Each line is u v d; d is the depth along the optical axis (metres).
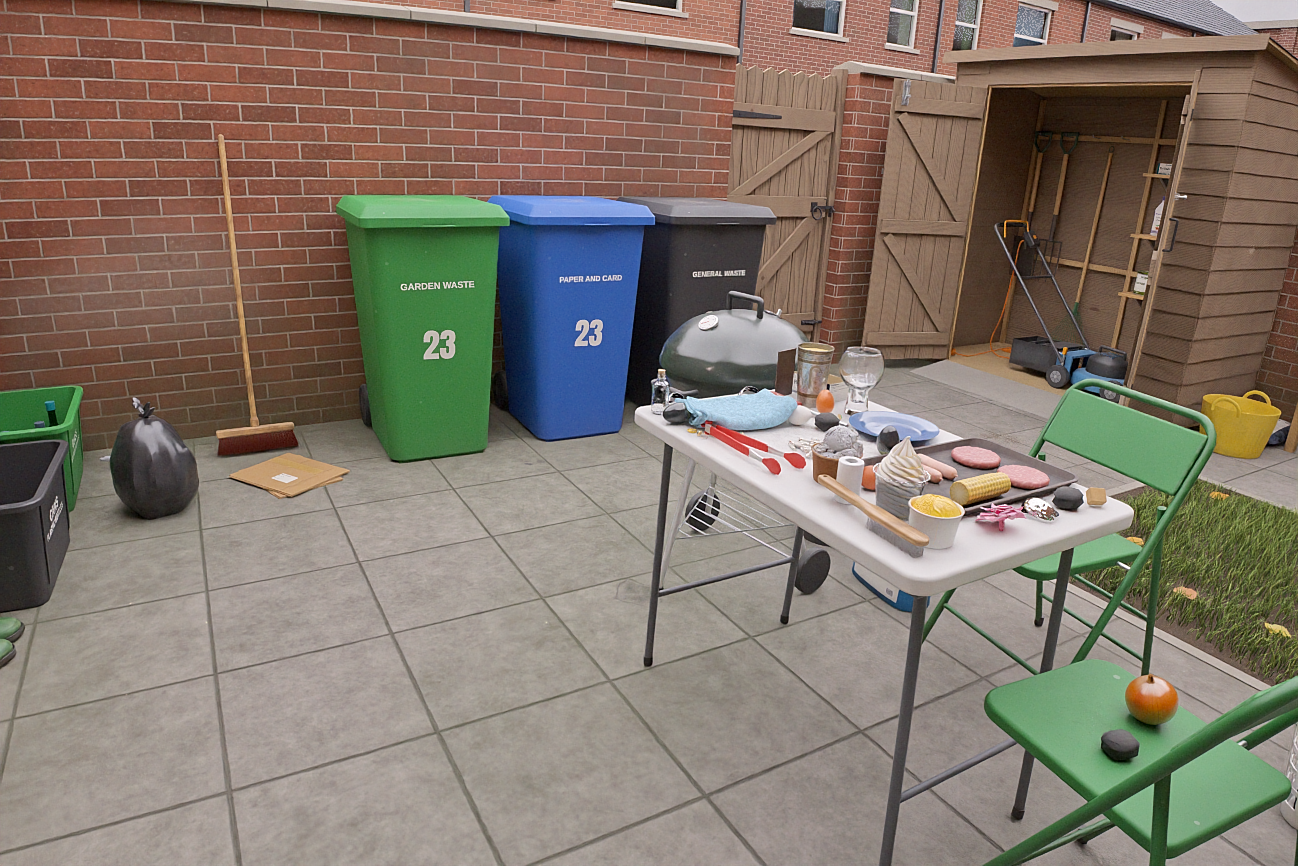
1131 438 1.954
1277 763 1.848
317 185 3.485
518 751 1.819
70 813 1.552
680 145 4.305
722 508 3.121
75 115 2.965
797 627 2.357
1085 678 1.415
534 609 2.384
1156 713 1.259
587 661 2.156
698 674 2.124
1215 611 2.466
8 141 2.882
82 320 3.191
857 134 4.873
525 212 3.323
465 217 3.110
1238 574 2.686
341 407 3.841
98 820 1.543
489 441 3.691
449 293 3.215
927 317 5.245
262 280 3.493
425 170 3.695
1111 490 3.455
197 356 3.454
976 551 1.278
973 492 1.418
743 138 4.628
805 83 4.720
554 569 2.615
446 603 2.390
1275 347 4.482
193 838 1.524
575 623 2.325
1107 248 5.228
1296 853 1.188
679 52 4.134
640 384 4.211
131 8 2.947
